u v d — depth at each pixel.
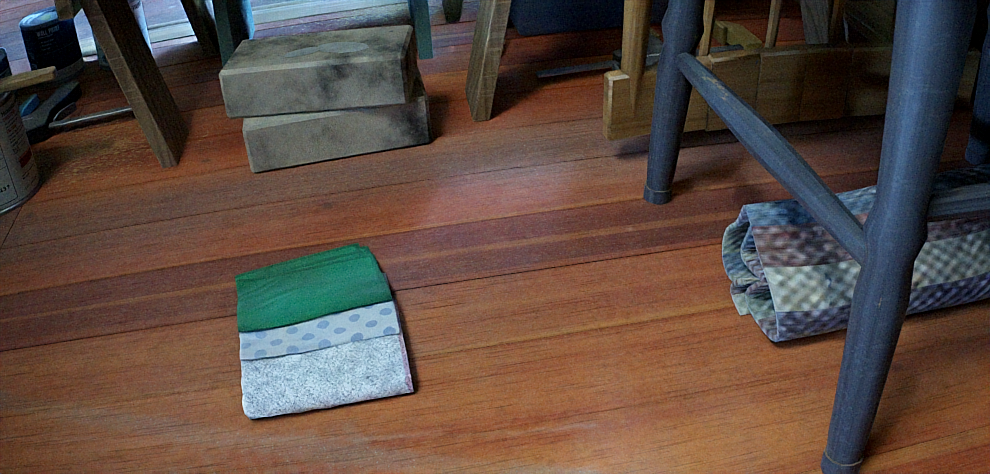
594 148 0.949
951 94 0.443
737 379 0.663
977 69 0.959
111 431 0.598
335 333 0.662
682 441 0.612
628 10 0.813
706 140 0.968
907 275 0.500
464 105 1.035
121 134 0.995
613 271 0.771
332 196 0.869
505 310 0.726
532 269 0.772
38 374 0.643
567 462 0.595
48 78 0.835
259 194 0.873
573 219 0.837
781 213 0.685
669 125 0.802
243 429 0.608
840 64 0.924
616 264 0.779
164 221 0.832
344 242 0.803
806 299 0.667
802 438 0.614
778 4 0.869
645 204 0.859
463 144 0.956
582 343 0.694
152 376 0.649
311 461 0.587
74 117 1.008
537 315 0.721
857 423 0.552
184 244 0.799
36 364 0.653
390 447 0.601
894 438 0.613
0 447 0.574
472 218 0.837
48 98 1.044
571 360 0.678
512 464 0.592
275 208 0.851
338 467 0.584
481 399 0.642
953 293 0.702
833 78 0.933
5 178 0.833
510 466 0.591
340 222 0.830
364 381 0.629
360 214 0.842
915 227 0.481
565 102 1.041
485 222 0.831
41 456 0.571
